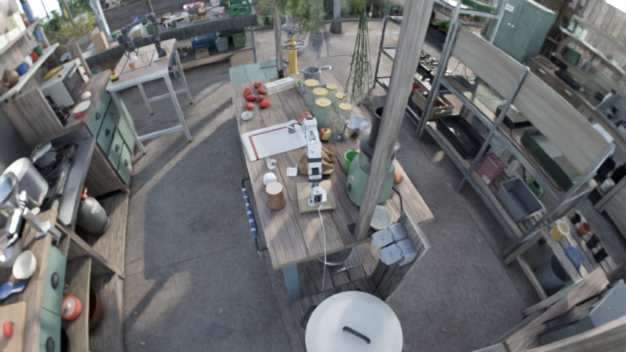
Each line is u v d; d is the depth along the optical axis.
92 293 1.638
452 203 2.413
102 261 1.626
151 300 1.800
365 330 0.947
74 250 1.440
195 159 2.617
